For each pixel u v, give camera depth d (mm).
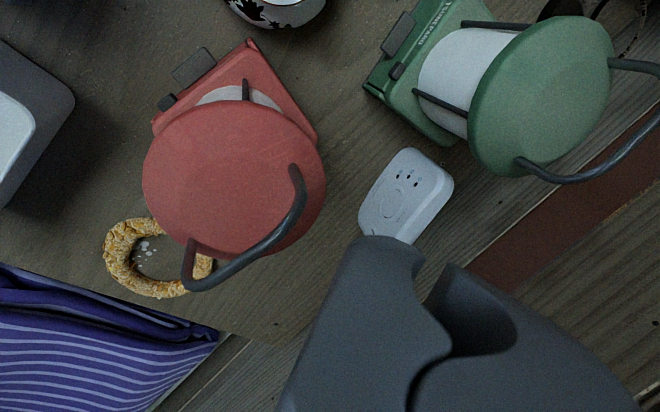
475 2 238
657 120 142
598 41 168
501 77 171
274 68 288
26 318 392
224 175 147
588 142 335
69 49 242
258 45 274
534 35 164
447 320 102
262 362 562
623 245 269
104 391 515
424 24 259
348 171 369
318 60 293
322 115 324
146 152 299
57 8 227
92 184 303
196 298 418
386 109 338
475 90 198
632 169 289
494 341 78
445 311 105
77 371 477
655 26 340
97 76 256
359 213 396
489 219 376
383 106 335
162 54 260
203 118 143
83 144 281
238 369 607
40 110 212
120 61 255
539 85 166
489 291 92
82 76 254
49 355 439
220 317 450
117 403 535
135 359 487
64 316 427
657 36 333
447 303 105
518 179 374
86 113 269
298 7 230
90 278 360
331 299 52
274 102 238
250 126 147
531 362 58
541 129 181
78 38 240
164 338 523
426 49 249
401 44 276
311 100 312
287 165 156
